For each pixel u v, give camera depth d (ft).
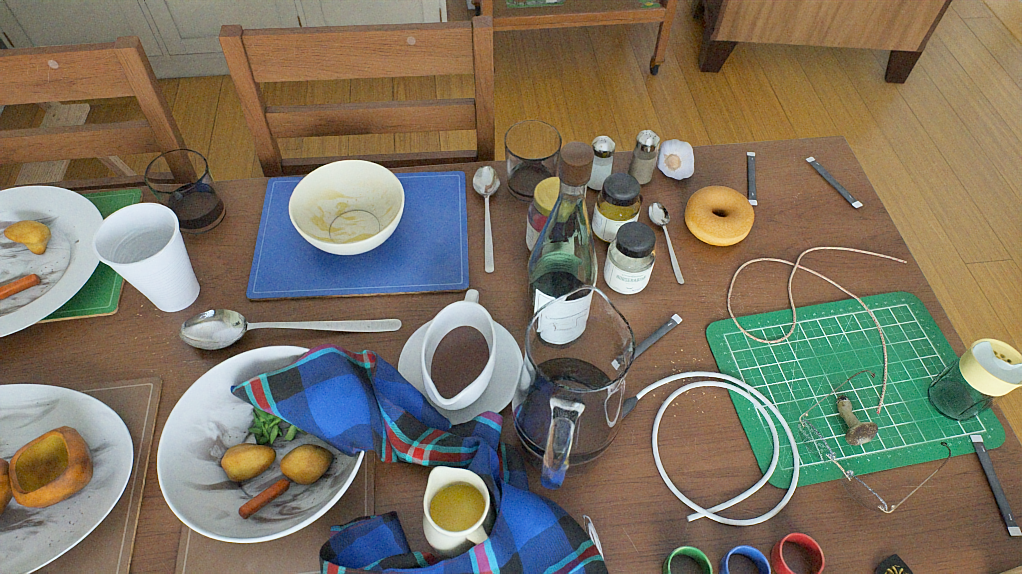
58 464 2.407
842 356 2.774
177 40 7.097
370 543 2.275
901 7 6.905
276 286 2.921
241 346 2.772
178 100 7.296
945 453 2.540
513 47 7.918
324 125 3.405
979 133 7.186
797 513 2.415
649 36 8.080
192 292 2.858
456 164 3.388
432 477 2.143
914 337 2.832
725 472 2.497
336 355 2.454
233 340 2.762
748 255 3.083
